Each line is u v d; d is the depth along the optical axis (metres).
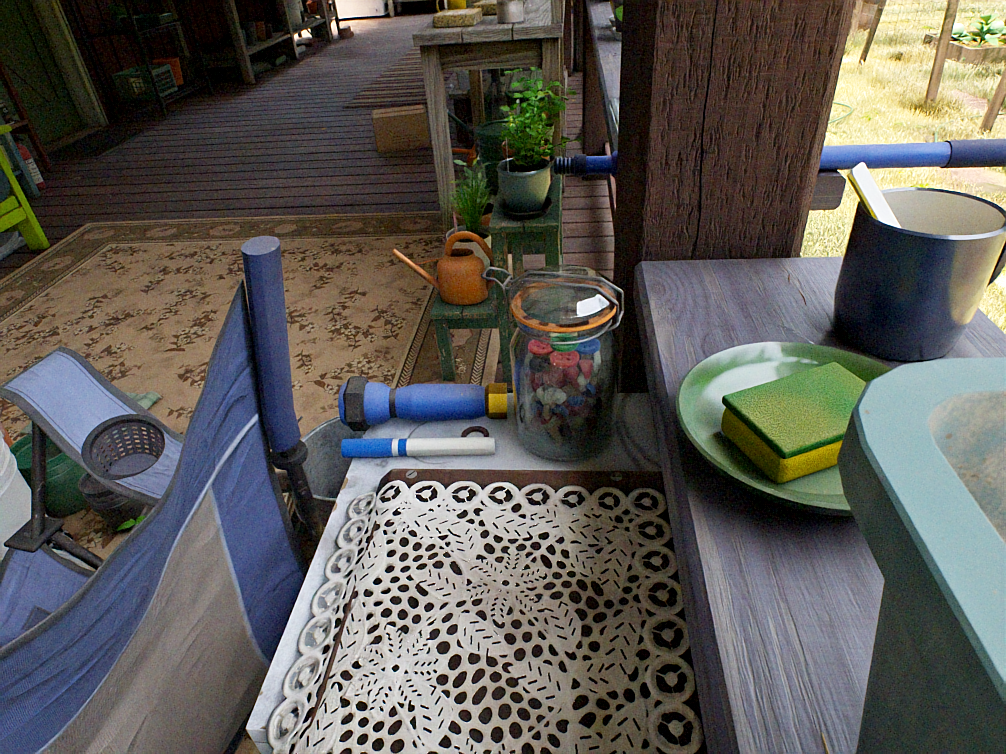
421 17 8.875
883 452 0.133
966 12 11.034
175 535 0.468
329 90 5.229
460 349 1.916
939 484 0.125
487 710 0.356
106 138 4.386
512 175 1.440
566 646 0.382
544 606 0.405
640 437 0.557
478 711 0.354
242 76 5.835
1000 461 0.154
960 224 0.405
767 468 0.320
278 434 0.572
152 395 1.794
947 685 0.106
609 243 2.468
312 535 0.664
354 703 0.362
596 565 0.428
